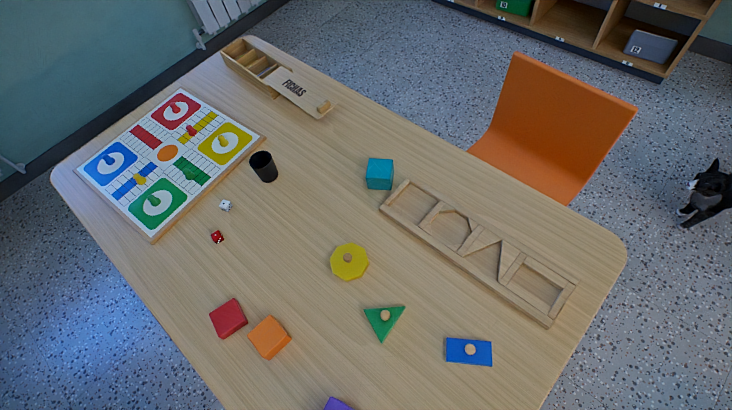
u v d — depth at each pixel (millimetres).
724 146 1599
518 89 1089
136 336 1466
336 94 1016
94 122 2048
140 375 1388
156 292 774
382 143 909
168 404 1325
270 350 655
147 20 1991
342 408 572
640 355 1234
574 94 973
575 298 673
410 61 2109
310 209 836
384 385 636
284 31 2394
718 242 1394
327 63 2183
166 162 943
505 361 633
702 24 1510
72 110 1950
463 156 862
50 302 1587
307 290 739
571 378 1223
